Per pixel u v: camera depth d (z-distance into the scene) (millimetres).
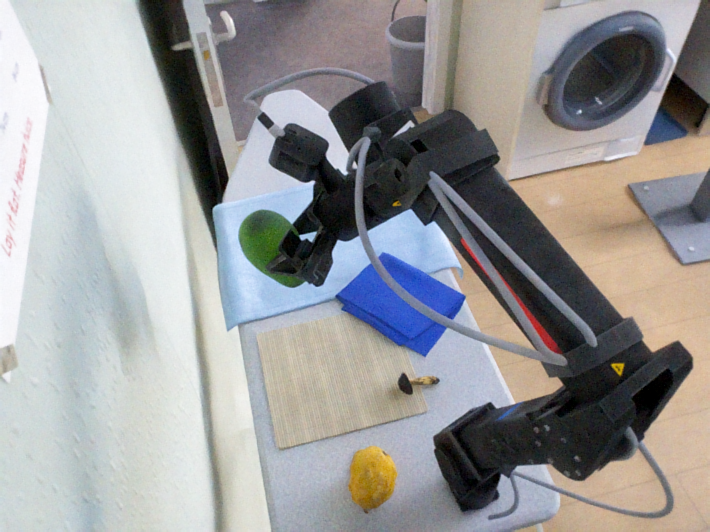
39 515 324
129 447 512
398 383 879
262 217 661
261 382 922
